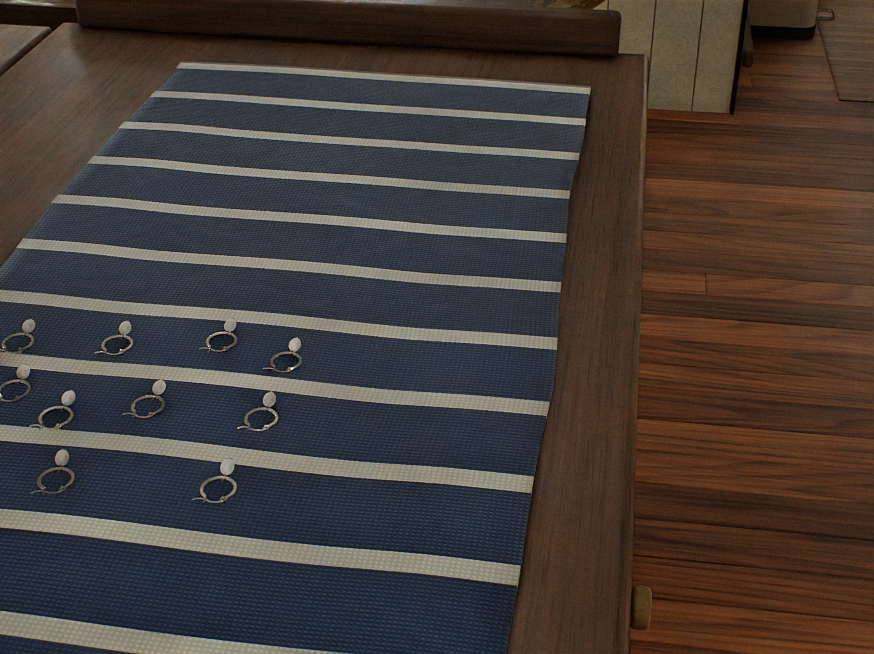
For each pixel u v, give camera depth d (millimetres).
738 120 3230
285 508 587
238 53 1078
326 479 604
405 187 864
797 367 2304
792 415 2182
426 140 928
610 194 861
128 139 923
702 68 3220
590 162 903
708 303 2487
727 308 2472
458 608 532
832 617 1789
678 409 2195
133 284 754
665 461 2075
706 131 3172
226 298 742
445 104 981
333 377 675
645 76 1041
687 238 2709
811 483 2031
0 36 1108
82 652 513
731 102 3242
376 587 543
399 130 943
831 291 2528
